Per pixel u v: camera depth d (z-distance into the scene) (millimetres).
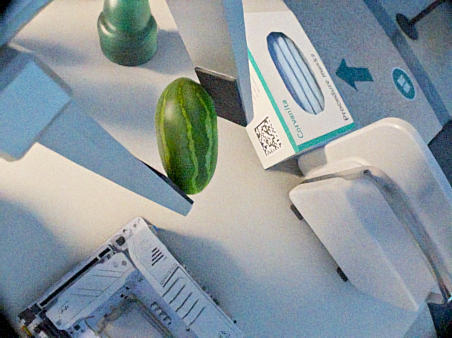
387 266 227
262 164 333
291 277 305
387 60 1859
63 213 238
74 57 284
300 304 300
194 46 92
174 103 96
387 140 201
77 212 244
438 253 218
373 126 206
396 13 2213
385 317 339
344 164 258
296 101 282
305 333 291
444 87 2152
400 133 186
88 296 215
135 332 221
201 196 294
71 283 212
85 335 212
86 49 292
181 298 219
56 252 227
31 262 215
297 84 290
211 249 281
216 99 114
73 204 244
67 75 276
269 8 429
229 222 297
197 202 290
